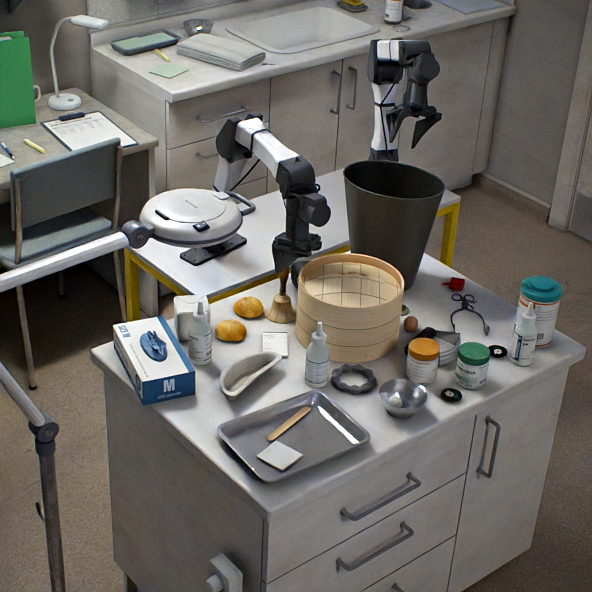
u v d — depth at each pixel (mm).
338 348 2720
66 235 3863
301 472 2399
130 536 2973
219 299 3003
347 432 2514
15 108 3919
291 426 2526
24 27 4059
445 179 5117
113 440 2863
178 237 2241
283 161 2707
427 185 2976
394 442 2493
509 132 5102
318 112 4426
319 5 4744
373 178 3030
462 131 5039
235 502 2445
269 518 2311
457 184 5307
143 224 2268
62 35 4170
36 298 4405
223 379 2604
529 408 2841
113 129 3966
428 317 2921
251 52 4148
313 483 2372
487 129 5149
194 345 2679
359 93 4522
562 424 3858
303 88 4319
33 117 3965
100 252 2193
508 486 2959
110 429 2856
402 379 2611
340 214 3362
